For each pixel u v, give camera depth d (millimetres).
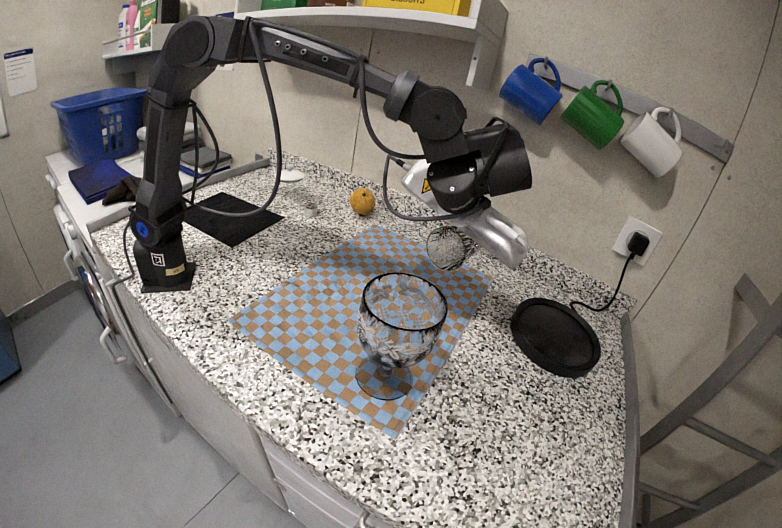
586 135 482
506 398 427
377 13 450
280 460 463
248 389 370
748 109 318
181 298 465
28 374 935
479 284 645
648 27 364
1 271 952
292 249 630
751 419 499
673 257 524
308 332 467
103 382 1088
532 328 537
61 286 1339
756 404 482
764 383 456
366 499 289
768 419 463
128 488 789
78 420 902
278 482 595
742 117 332
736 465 556
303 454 318
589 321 609
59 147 1067
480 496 305
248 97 922
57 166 918
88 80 1044
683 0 299
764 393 461
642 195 517
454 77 610
